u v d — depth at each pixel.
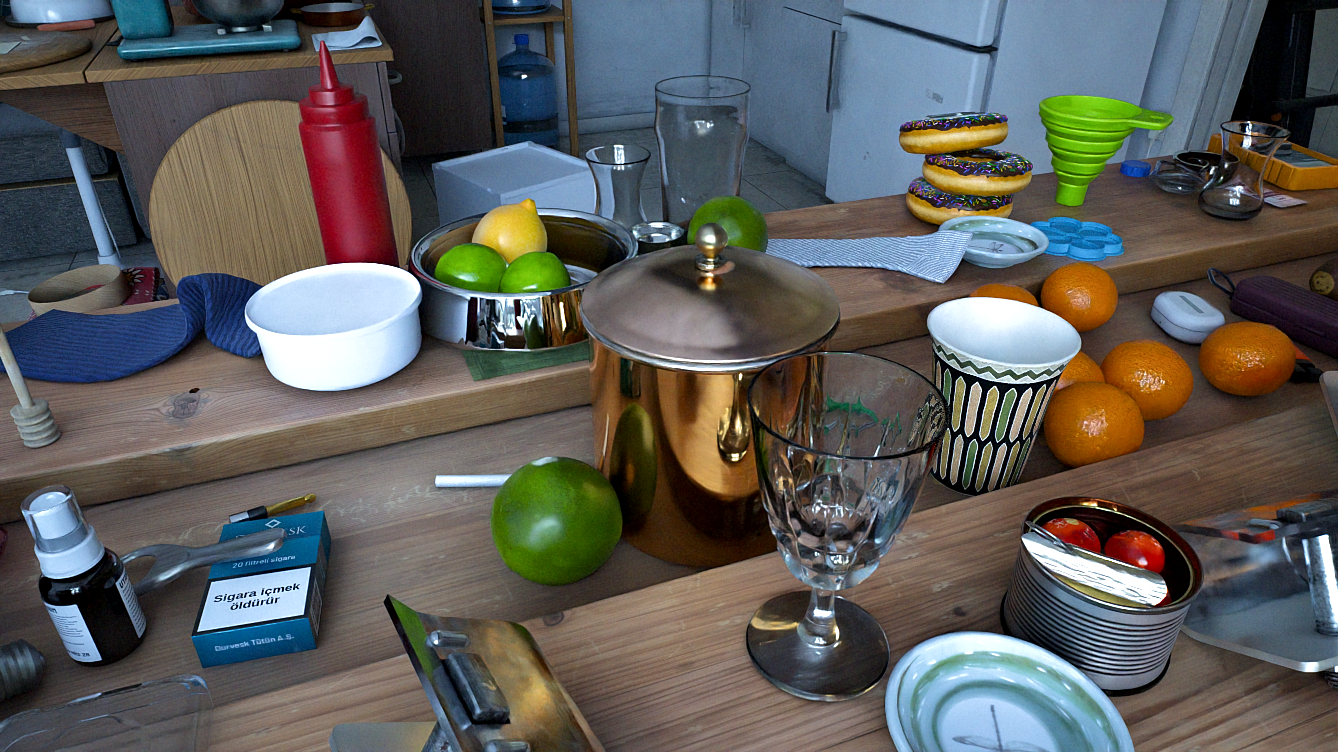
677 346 0.449
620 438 0.494
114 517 0.560
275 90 1.820
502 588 0.507
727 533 0.503
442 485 0.583
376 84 1.885
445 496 0.578
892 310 0.736
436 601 0.498
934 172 0.871
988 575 0.466
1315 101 2.902
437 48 3.386
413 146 3.527
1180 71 2.555
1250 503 0.517
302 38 1.975
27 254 2.788
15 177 2.681
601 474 0.505
